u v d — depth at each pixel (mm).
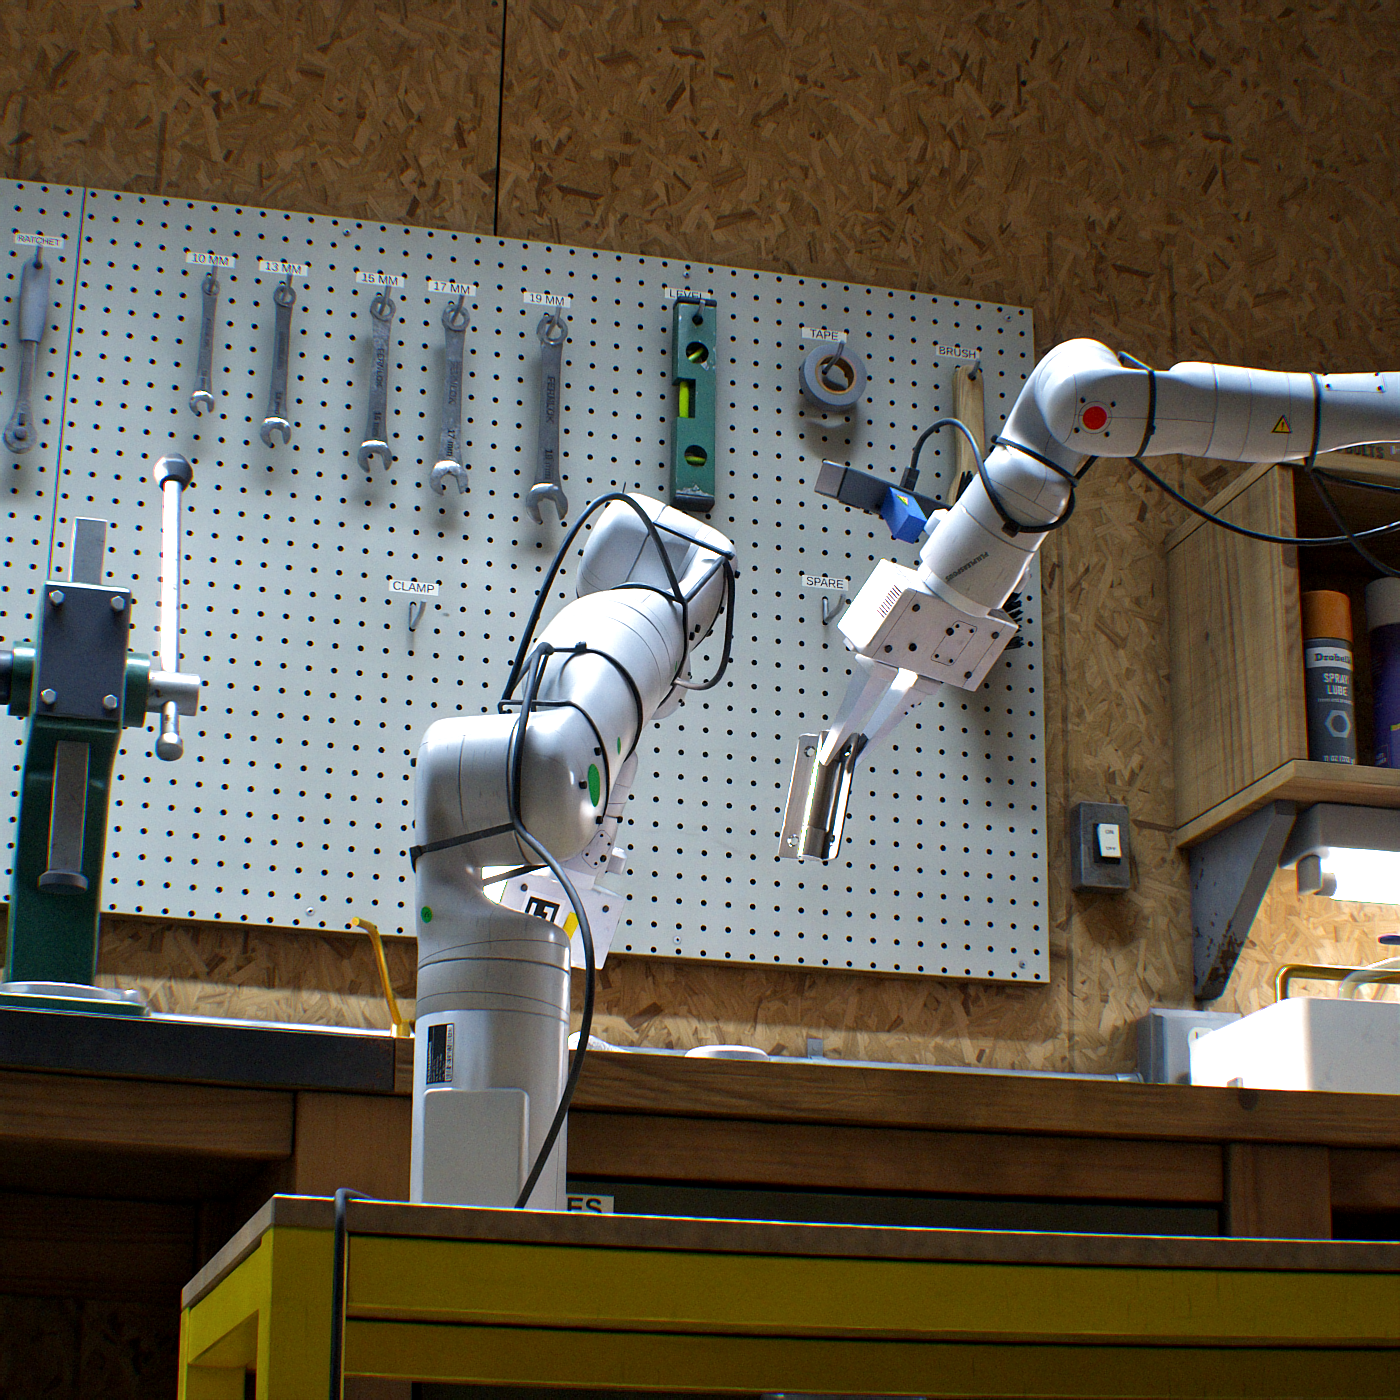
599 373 3123
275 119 3140
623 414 3117
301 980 2882
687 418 3089
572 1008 2948
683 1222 1537
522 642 1847
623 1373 1942
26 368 2919
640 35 3291
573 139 3230
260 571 2960
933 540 2267
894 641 2263
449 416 3028
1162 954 3138
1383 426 2199
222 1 3164
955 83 3385
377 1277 1489
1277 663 2976
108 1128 2067
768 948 2990
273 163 3125
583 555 2184
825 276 3264
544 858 1720
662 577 2166
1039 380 2235
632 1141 2167
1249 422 2204
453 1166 1714
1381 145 3528
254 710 2918
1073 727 3187
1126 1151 2269
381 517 3012
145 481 2955
